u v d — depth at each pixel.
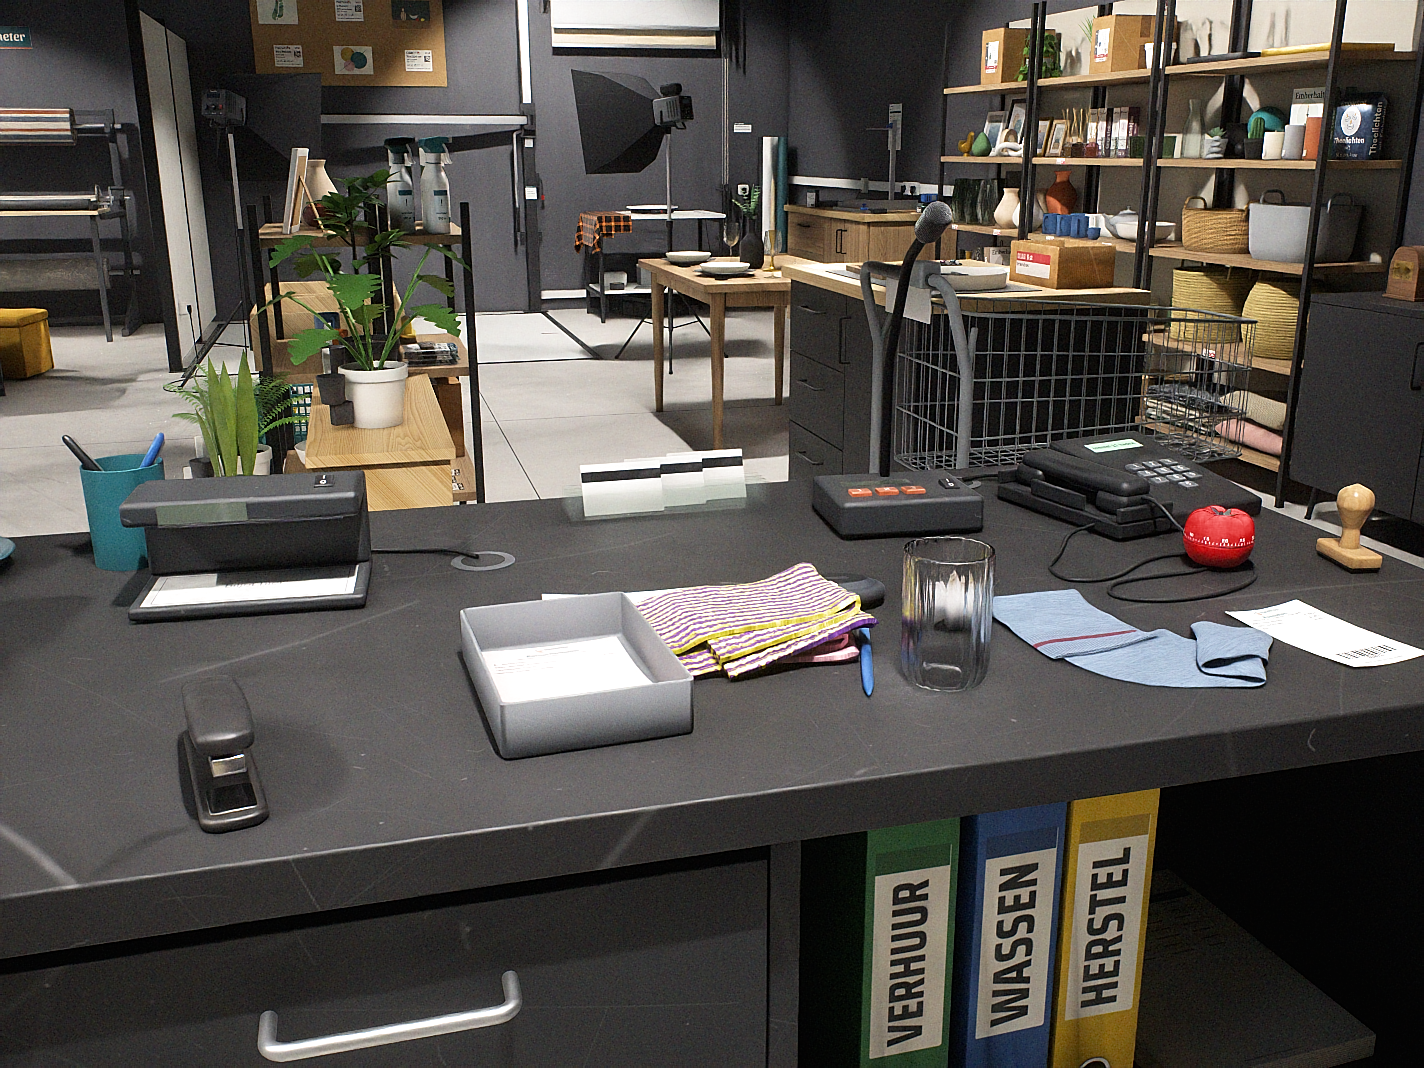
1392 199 4.692
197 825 0.760
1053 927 1.028
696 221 10.975
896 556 1.253
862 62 9.314
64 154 9.599
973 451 3.506
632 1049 0.838
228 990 0.753
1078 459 1.389
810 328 4.410
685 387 7.331
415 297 10.532
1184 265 5.886
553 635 1.025
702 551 1.270
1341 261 4.784
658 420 6.449
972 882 0.999
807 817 0.809
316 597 1.104
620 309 10.768
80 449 1.210
